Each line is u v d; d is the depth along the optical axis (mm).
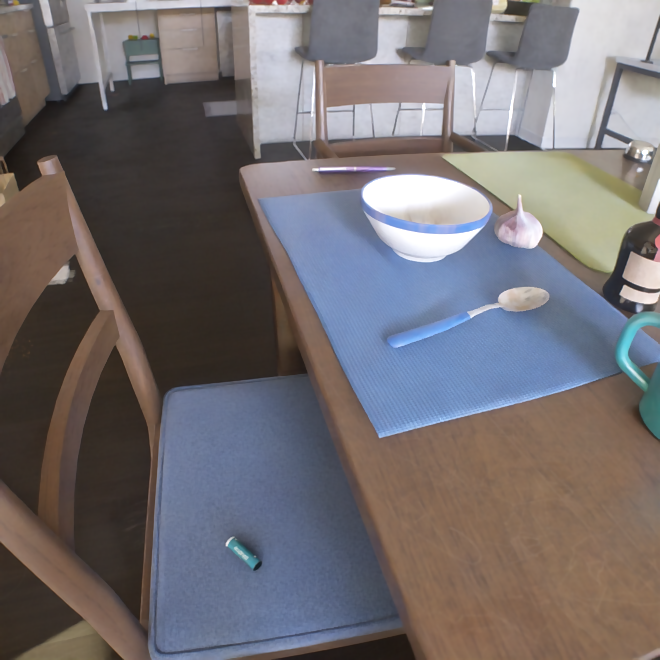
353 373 411
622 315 491
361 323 467
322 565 557
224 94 4767
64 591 378
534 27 2861
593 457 344
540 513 306
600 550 284
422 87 1280
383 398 388
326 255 569
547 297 494
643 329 474
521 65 3059
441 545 289
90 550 1017
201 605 517
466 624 250
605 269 567
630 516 303
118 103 4501
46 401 1373
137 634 470
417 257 556
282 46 3036
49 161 526
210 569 550
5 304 436
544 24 2851
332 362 423
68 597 383
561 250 606
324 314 477
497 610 256
